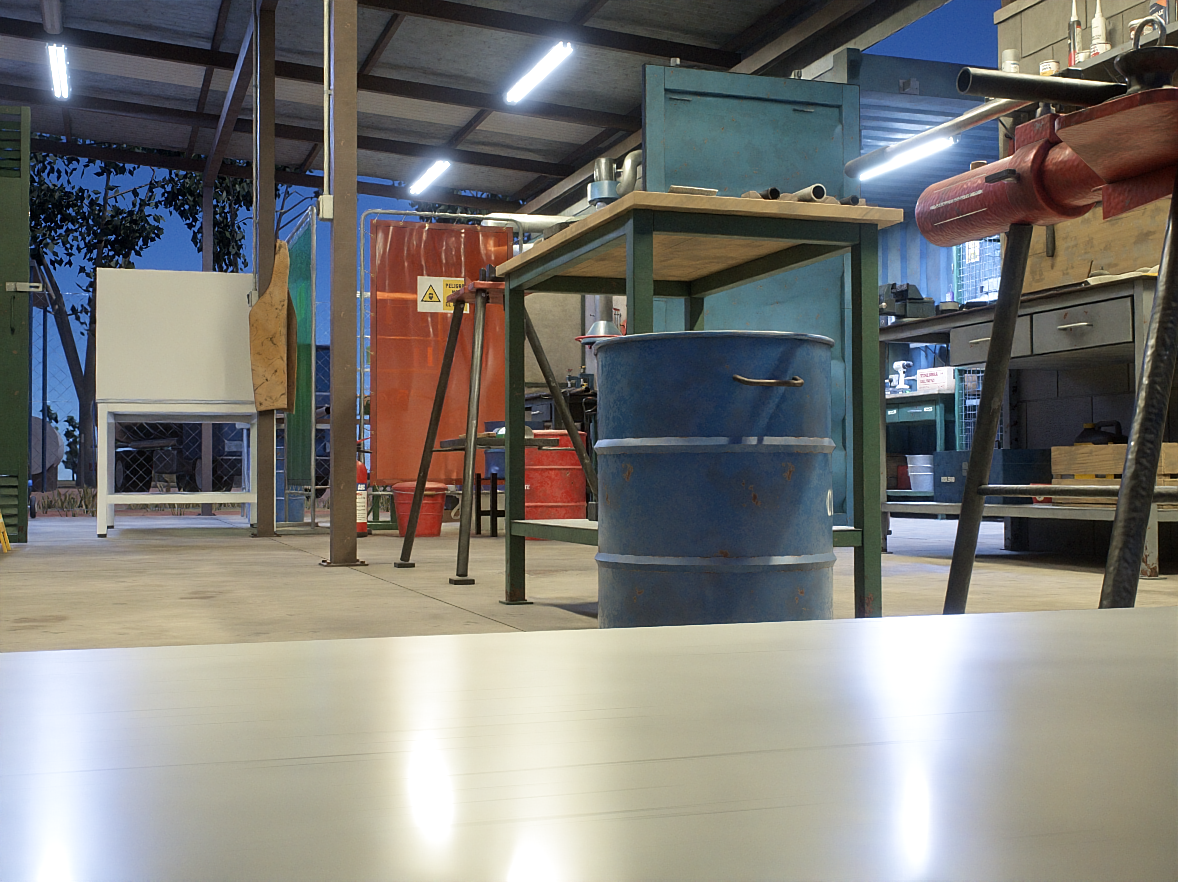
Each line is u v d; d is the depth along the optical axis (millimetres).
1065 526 5394
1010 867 237
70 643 2559
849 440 6892
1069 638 570
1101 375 5203
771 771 315
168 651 540
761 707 402
